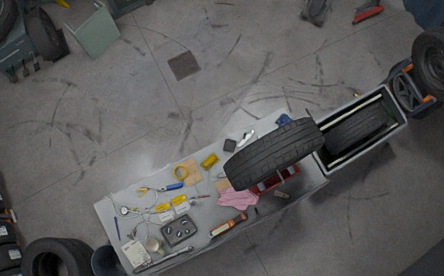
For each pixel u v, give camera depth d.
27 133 3.458
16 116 3.508
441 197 3.251
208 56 3.647
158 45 3.686
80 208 3.265
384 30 3.739
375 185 3.301
